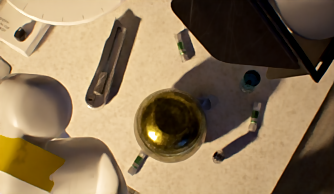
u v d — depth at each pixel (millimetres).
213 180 1098
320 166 1850
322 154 1857
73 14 1099
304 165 1851
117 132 1114
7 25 1113
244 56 622
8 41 1107
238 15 565
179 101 997
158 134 989
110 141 1111
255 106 1110
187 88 1129
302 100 1125
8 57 1140
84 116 1120
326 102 1886
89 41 1145
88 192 701
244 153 1107
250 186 1096
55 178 676
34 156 666
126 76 1133
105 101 1114
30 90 662
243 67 1136
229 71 1135
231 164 1103
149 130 994
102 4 1102
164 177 1099
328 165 1850
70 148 695
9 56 1140
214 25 590
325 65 609
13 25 1113
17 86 666
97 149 705
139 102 1124
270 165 1103
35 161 666
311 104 1123
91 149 702
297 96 1126
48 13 1099
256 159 1105
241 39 598
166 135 987
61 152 688
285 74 662
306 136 1867
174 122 993
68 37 1147
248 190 1095
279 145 1110
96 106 1102
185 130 989
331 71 1134
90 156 697
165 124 991
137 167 1093
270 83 1130
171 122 993
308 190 1837
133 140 1111
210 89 1126
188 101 1004
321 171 1847
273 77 682
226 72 1134
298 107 1122
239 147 1109
